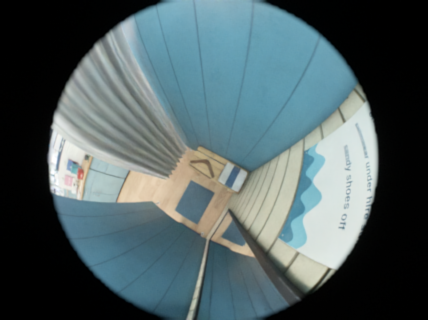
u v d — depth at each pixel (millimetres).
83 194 463
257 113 331
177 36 132
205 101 417
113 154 398
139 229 517
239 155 754
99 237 156
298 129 265
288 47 71
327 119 143
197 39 143
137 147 564
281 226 198
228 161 974
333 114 112
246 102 314
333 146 112
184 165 1448
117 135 378
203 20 70
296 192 225
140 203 885
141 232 502
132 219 558
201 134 781
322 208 96
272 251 156
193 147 1260
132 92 352
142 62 262
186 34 125
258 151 558
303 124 233
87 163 559
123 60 166
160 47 178
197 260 537
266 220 291
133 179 1395
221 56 187
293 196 223
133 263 200
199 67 253
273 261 124
